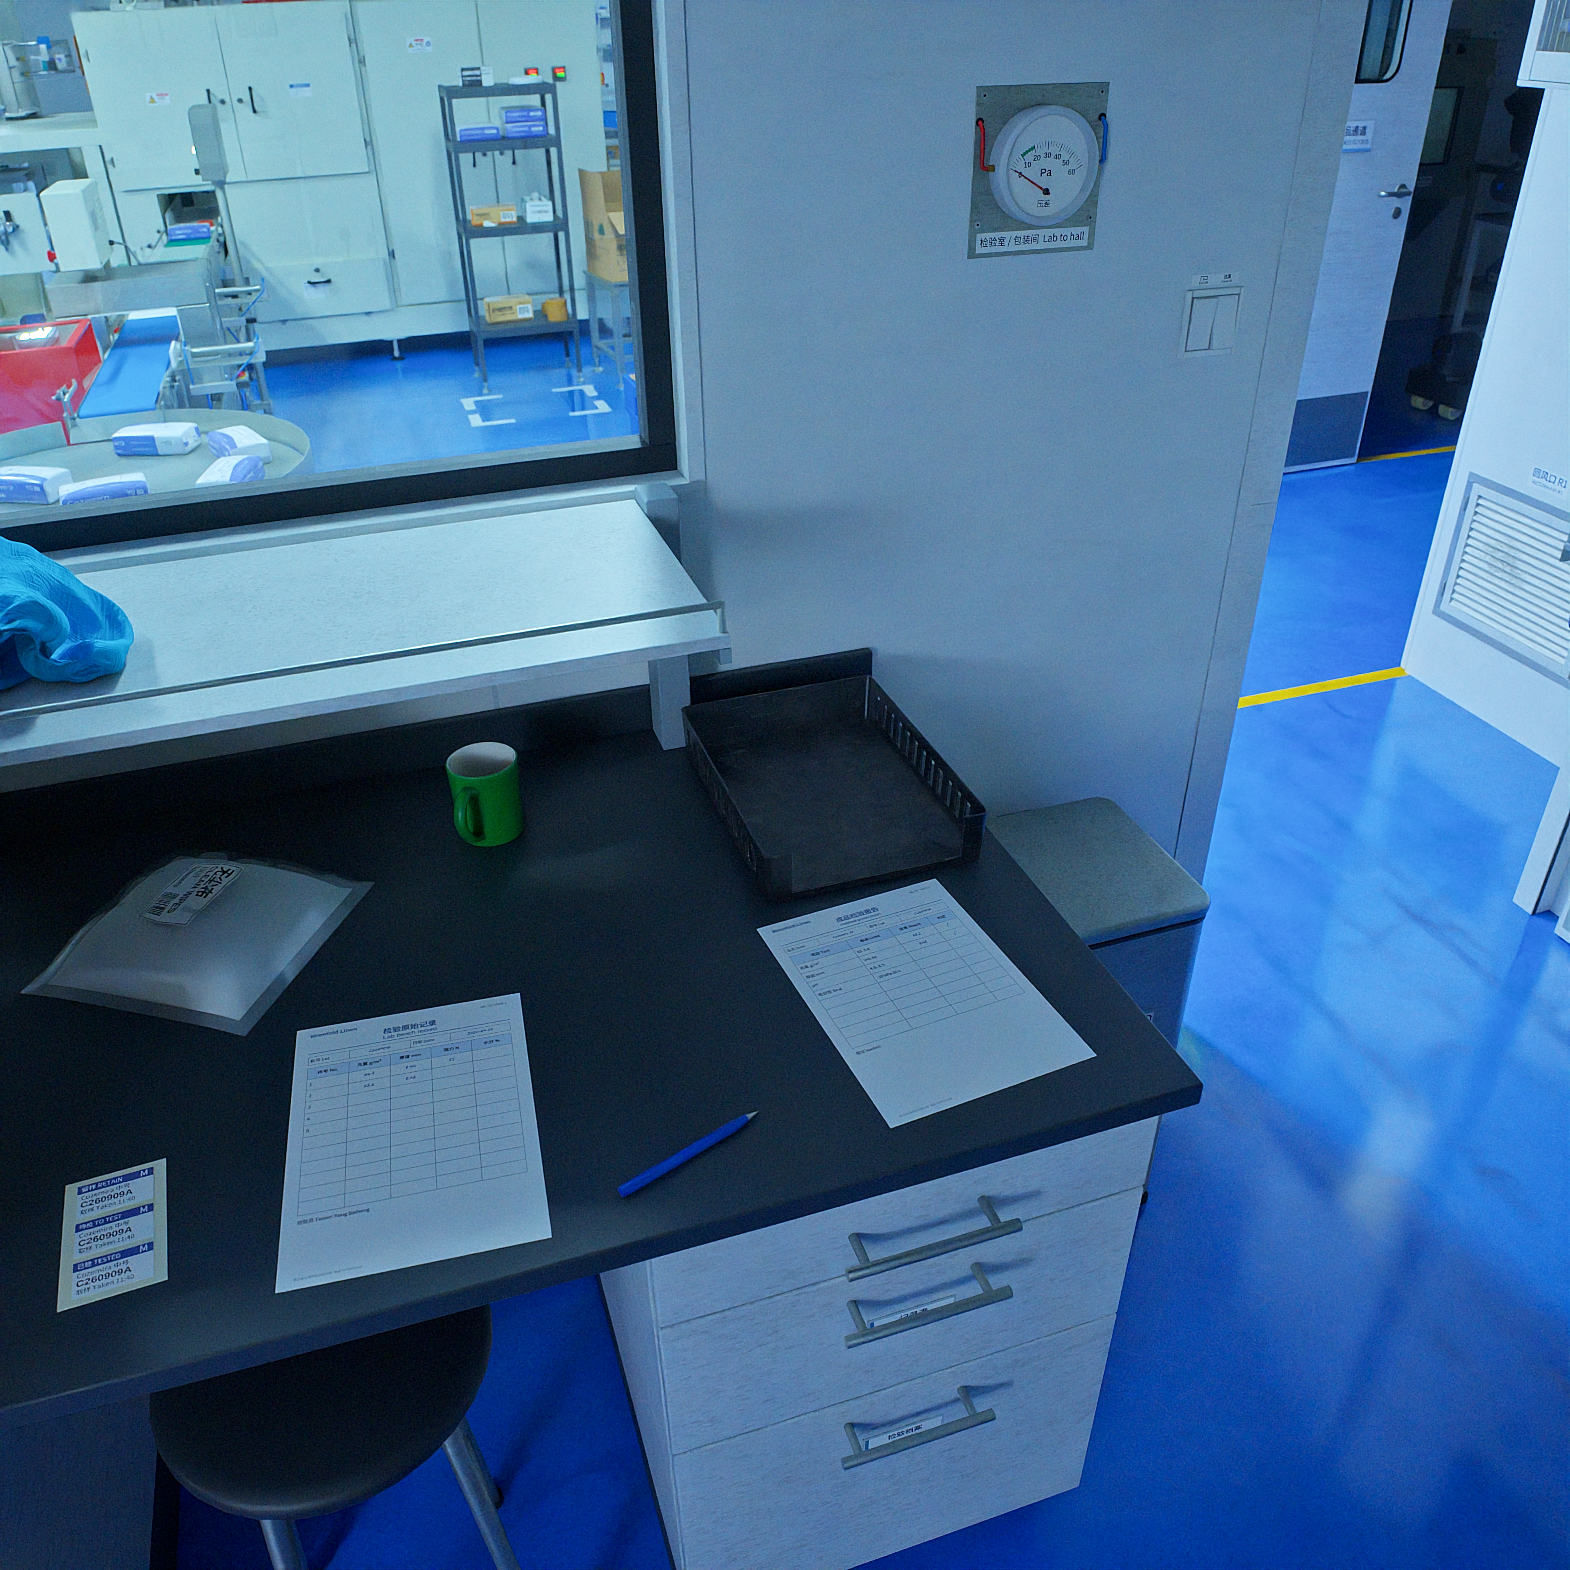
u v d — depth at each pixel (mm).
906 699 1798
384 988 1247
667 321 1475
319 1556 1596
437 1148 1071
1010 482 1673
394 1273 966
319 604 1261
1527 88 5136
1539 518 3062
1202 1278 1924
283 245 6433
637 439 1569
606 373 6565
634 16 1305
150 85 5891
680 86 1307
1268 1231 1993
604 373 6566
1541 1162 2091
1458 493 3291
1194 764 2035
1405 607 3960
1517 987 2459
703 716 1600
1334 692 3496
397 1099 1120
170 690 1047
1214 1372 1790
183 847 1461
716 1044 1172
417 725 1571
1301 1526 1602
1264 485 1800
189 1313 937
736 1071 1142
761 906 1347
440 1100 1118
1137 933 1700
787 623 1676
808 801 1510
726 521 1576
